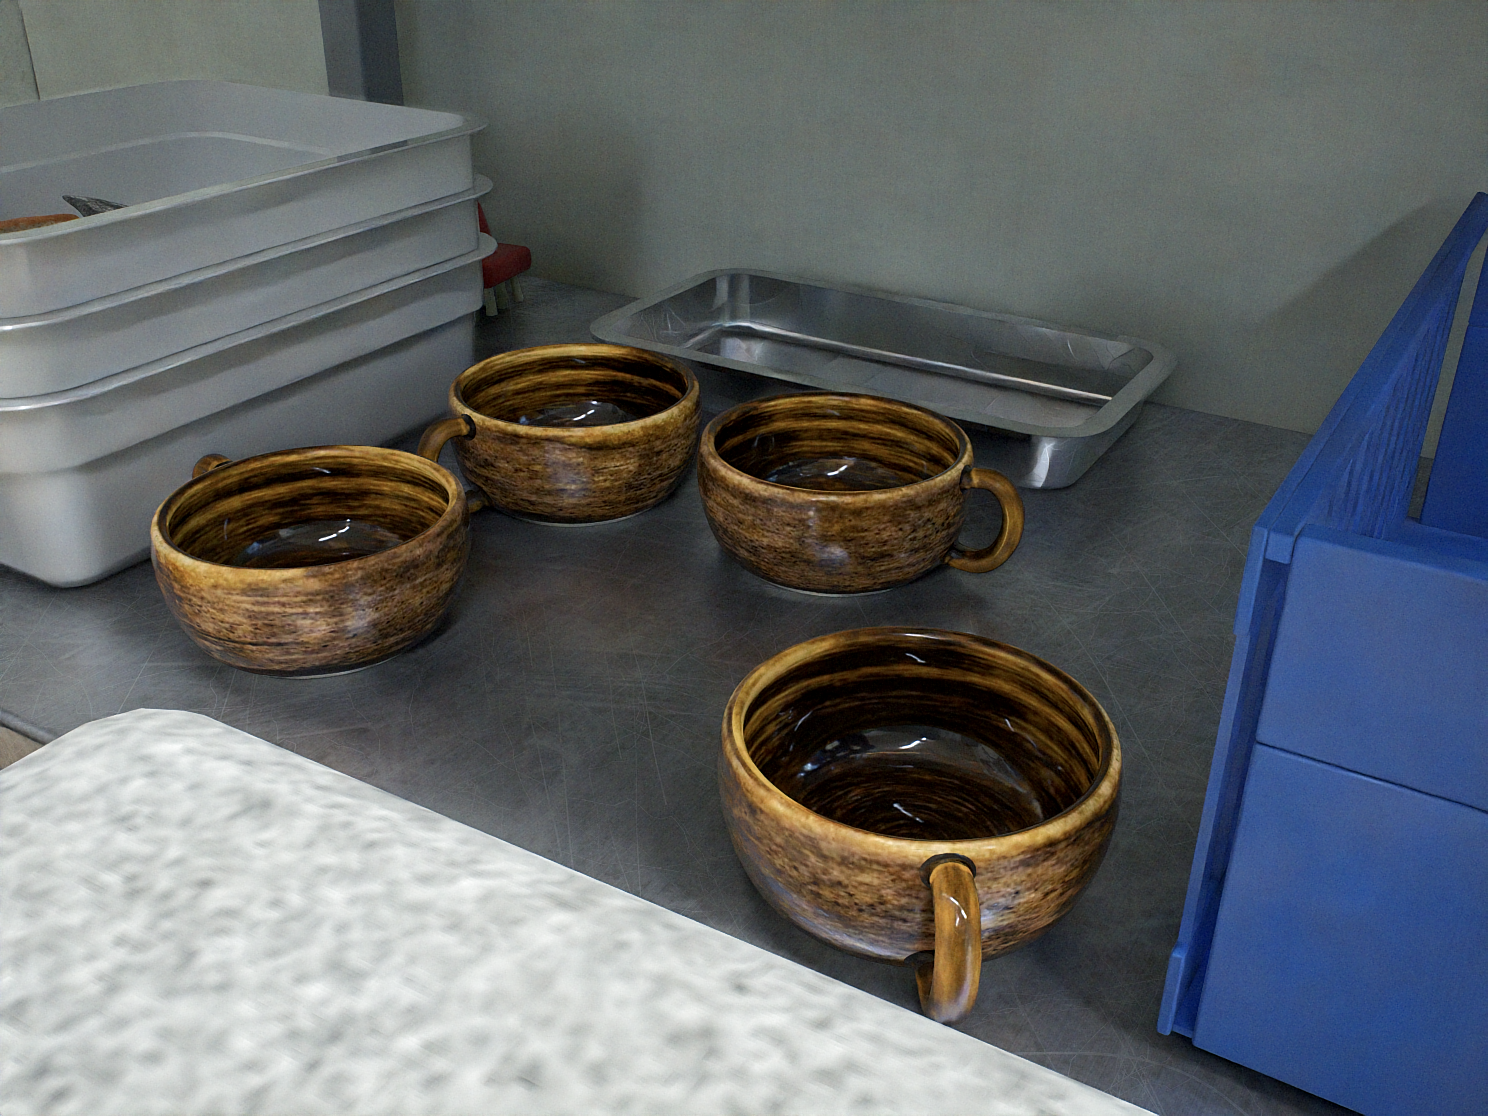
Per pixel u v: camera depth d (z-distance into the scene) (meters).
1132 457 0.798
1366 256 0.809
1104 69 0.844
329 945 0.083
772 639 0.619
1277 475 0.778
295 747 0.544
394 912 0.086
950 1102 0.073
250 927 0.084
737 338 0.967
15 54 1.345
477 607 0.641
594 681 0.588
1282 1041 0.389
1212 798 0.378
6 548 0.641
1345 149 0.793
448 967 0.082
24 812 0.094
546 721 0.562
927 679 0.520
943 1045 0.078
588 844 0.495
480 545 0.695
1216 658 0.609
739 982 0.081
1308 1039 0.384
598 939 0.084
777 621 0.633
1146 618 0.638
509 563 0.679
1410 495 0.698
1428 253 0.791
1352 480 0.483
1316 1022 0.381
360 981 0.081
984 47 0.876
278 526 0.658
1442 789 0.337
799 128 0.963
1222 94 0.815
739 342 0.960
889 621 0.634
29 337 0.581
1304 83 0.791
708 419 0.842
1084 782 0.478
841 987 0.083
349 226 0.707
